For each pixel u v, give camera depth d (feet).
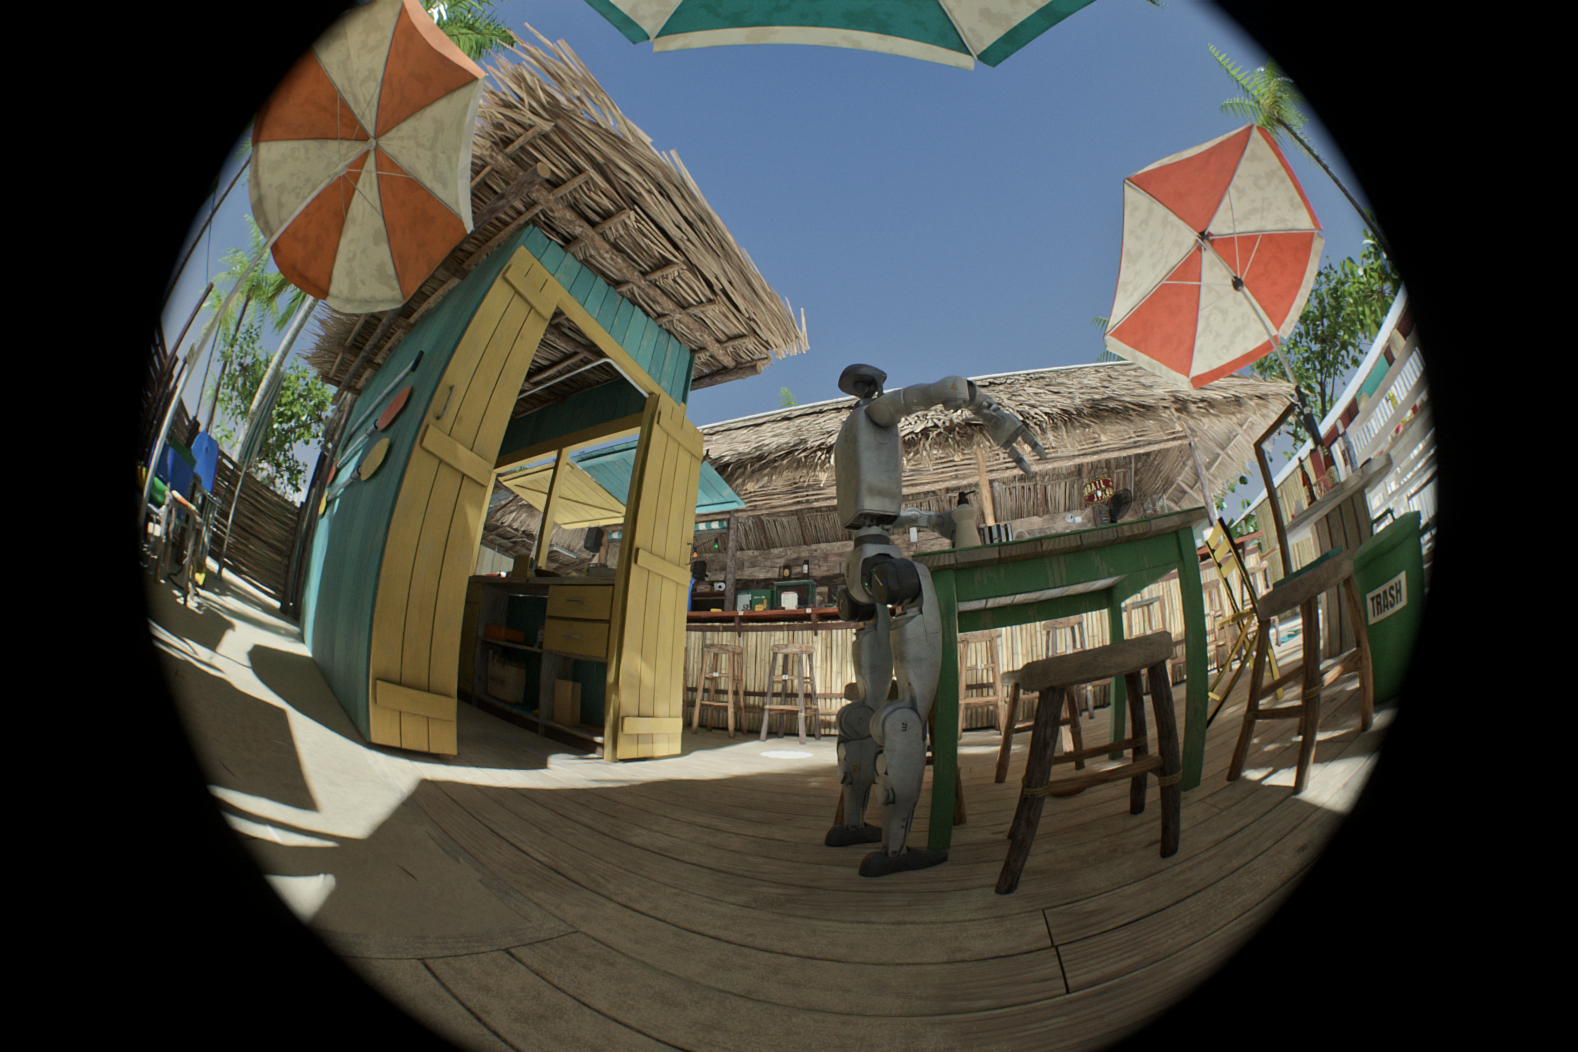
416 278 4.341
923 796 4.193
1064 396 10.499
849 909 1.615
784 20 2.581
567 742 6.095
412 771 2.198
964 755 6.602
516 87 2.832
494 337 4.538
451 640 3.545
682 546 8.191
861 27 2.602
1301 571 1.308
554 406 11.361
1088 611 4.649
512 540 21.976
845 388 4.311
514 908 1.005
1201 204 3.578
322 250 3.111
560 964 0.689
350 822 0.818
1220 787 1.337
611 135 4.422
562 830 2.360
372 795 1.317
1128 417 8.935
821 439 12.448
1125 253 4.812
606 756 5.565
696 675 13.641
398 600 2.995
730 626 13.874
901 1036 0.407
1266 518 13.715
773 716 12.221
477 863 1.296
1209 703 4.134
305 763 0.969
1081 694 9.276
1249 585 3.134
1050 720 1.956
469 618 8.004
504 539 22.662
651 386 8.140
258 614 3.580
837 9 2.422
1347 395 4.914
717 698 13.031
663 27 2.594
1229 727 2.478
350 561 3.487
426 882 0.803
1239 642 3.576
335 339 5.892
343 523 4.251
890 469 3.549
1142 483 16.388
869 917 1.489
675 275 7.247
